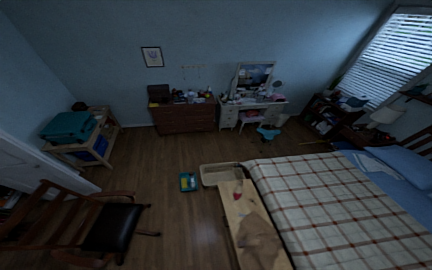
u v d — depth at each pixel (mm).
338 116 2821
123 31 1843
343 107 2434
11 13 1598
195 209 1934
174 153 2641
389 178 1676
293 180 1651
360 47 2342
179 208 1942
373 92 2306
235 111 2626
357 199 1498
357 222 1341
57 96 2134
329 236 1259
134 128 3148
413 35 1863
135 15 1735
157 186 2170
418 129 1891
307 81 2797
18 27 1694
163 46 2030
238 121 3357
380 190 1571
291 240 1261
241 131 3100
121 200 2015
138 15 1739
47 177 1536
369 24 2127
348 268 1107
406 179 1649
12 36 1646
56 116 1900
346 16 2010
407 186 1620
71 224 1795
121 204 1538
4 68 1525
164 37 1947
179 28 1889
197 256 1579
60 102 2172
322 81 2840
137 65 2188
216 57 2235
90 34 1826
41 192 1097
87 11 1658
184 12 1768
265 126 3230
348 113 2359
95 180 2235
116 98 2588
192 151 2679
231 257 1575
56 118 1868
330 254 1167
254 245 1239
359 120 2511
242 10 1820
